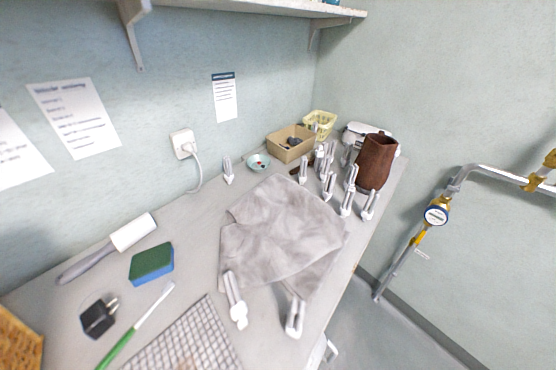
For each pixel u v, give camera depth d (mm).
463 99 672
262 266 451
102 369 316
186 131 593
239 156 856
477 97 645
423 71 723
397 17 723
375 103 889
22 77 345
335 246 489
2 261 414
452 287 933
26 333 321
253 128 856
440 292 987
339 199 650
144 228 503
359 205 629
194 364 321
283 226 534
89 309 350
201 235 531
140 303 399
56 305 394
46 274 443
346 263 473
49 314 382
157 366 321
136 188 569
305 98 1090
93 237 531
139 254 448
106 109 450
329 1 712
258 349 344
